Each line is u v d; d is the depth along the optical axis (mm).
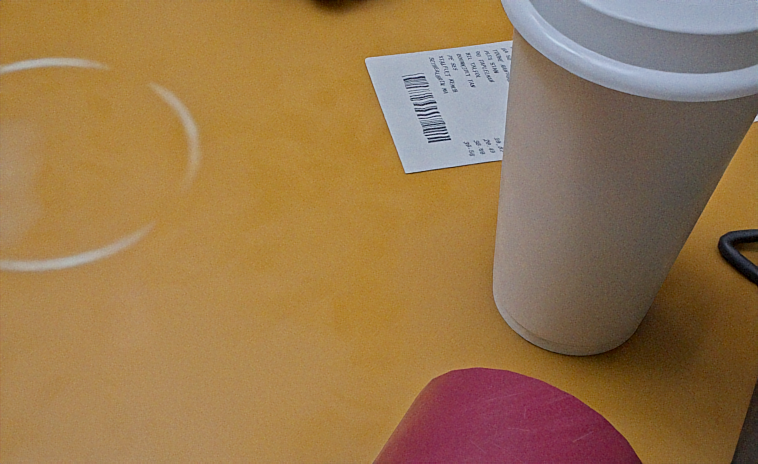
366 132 427
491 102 442
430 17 477
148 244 384
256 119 428
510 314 363
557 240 319
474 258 388
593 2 258
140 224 390
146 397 343
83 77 438
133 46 453
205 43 457
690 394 355
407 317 369
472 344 363
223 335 360
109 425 336
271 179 408
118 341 356
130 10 468
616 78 259
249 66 449
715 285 386
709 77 259
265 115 430
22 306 363
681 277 387
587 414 273
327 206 400
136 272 375
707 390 357
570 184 299
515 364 359
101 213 392
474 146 424
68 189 399
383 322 367
